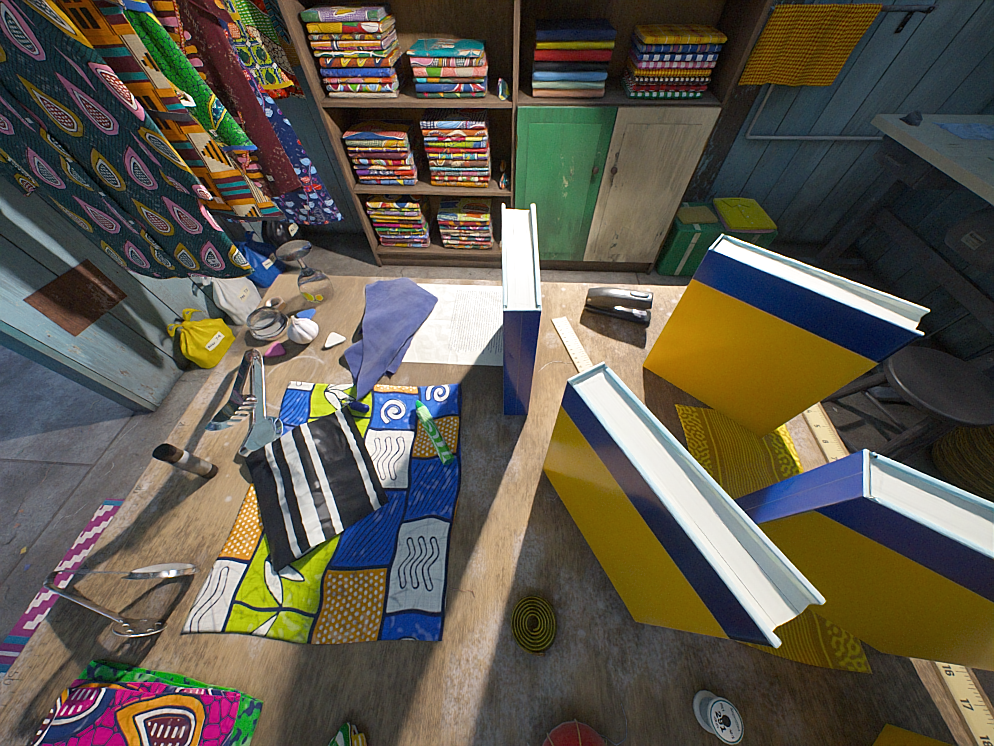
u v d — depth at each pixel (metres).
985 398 0.996
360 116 1.725
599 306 0.651
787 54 1.384
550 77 1.318
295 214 1.617
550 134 1.423
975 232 1.258
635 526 0.281
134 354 1.425
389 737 0.329
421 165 1.804
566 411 0.318
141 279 1.440
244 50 1.224
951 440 1.272
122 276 1.371
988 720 0.325
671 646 0.366
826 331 0.359
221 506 0.459
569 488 0.404
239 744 0.323
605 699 0.343
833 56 1.383
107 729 0.325
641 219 1.708
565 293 0.696
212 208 1.105
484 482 0.472
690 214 1.843
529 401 0.495
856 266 1.990
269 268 1.978
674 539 0.233
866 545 0.257
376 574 0.409
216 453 0.504
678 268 1.964
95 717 0.330
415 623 0.380
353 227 2.277
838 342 0.358
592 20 1.311
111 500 1.290
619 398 0.279
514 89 1.323
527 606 0.389
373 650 0.368
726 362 0.466
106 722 0.328
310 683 0.353
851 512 0.241
